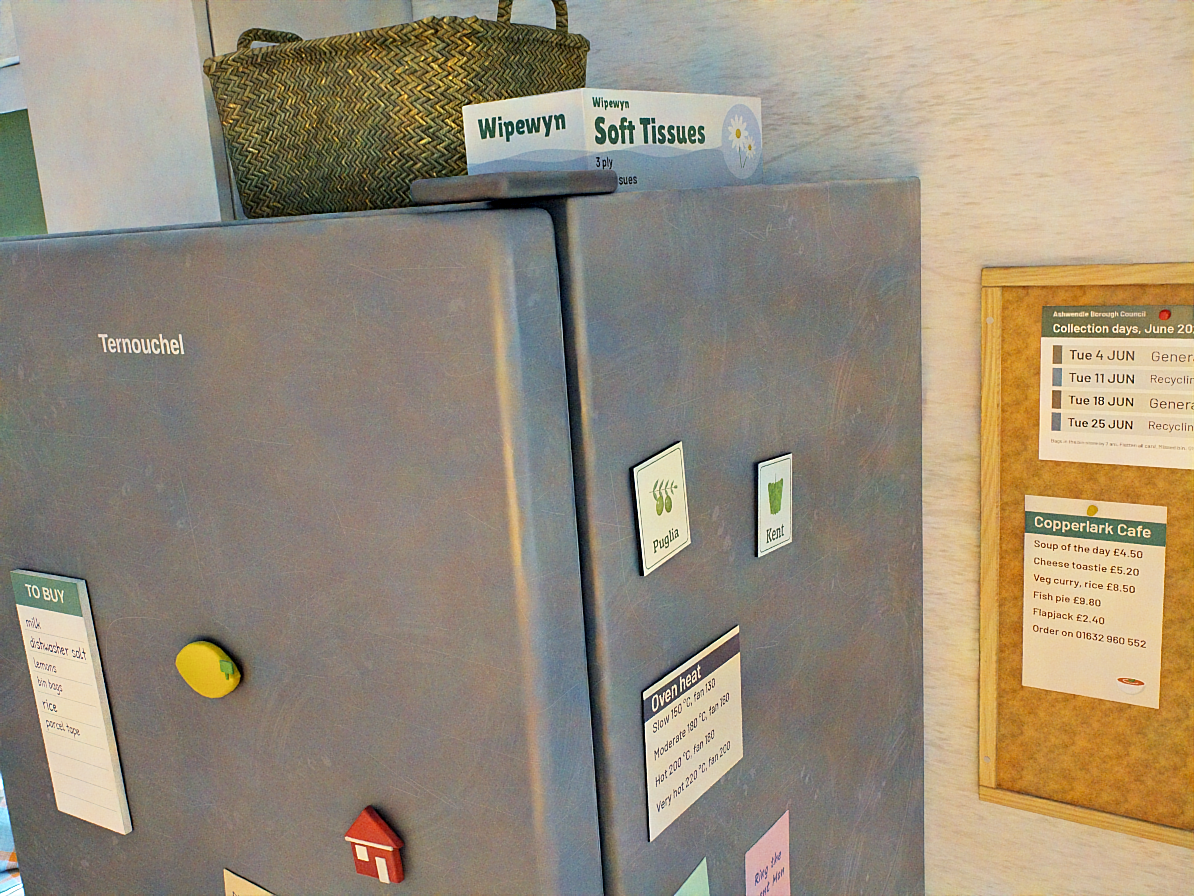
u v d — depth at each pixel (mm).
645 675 690
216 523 719
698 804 760
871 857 1066
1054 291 1047
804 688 903
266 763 744
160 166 1222
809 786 924
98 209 1300
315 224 619
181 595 757
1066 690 1117
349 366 622
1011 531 1116
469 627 613
